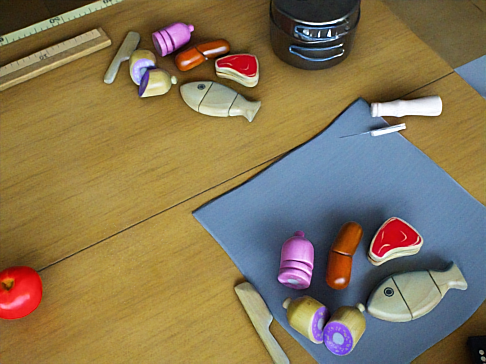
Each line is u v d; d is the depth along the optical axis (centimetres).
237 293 73.4
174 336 71.2
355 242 74.7
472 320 71.4
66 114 91.4
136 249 77.9
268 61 96.8
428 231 78.3
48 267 76.8
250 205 81.2
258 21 102.3
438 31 188.6
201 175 84.3
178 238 78.7
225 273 75.7
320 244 77.6
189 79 94.9
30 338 71.5
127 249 78.0
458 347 69.6
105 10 104.9
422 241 75.2
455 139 86.8
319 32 88.4
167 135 88.6
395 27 100.5
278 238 78.2
